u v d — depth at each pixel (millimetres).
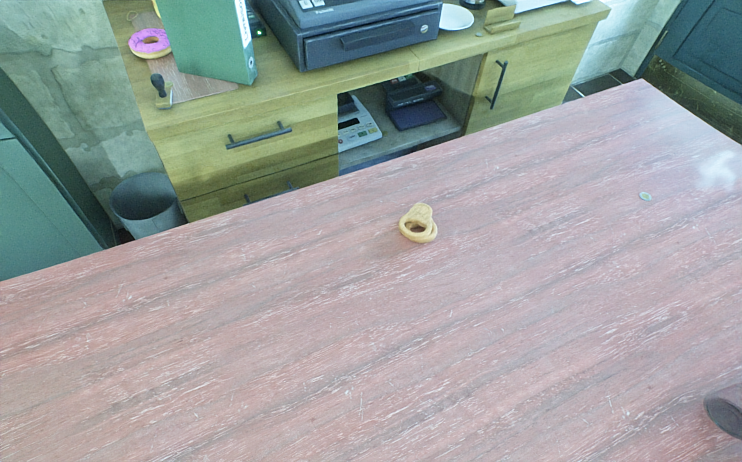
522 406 751
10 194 1328
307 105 1174
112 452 681
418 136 1544
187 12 989
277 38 1230
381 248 928
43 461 675
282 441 700
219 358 773
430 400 749
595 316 859
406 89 1559
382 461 691
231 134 1131
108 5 1294
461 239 953
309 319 824
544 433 727
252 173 1258
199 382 748
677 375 798
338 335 808
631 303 880
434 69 1624
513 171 1084
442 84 1609
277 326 813
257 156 1221
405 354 794
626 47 2723
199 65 1092
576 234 976
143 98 1061
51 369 750
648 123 1217
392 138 1531
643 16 2577
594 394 769
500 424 732
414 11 1175
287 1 1094
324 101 1191
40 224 1440
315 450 695
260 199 1294
